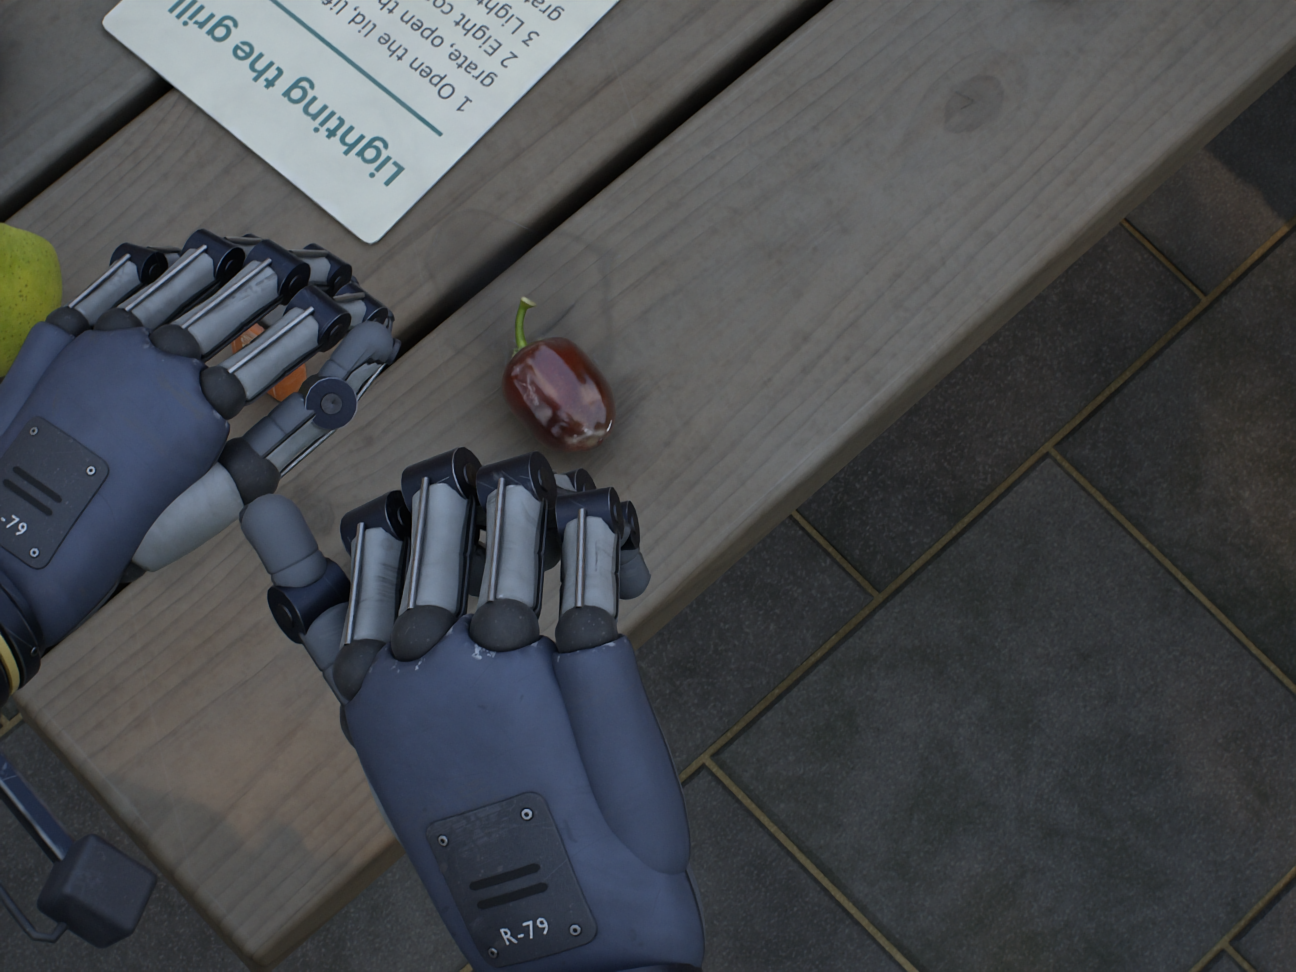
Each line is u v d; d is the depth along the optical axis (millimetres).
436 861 794
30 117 1290
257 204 1280
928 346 1271
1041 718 1999
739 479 1249
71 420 1003
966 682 2005
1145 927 1955
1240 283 2108
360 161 1286
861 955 1942
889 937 1949
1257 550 2044
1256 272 2111
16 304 1195
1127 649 2017
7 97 1292
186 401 1003
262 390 1019
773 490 1248
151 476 999
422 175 1285
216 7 1308
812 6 1339
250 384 1014
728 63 1315
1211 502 2054
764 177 1294
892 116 1306
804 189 1293
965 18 1323
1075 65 1318
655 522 1241
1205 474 2060
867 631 2014
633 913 783
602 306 1271
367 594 815
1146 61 1320
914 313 1276
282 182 1284
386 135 1291
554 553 857
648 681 1995
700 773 1978
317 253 1064
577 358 1231
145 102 1309
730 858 1960
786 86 1308
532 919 785
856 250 1284
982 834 1971
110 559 1000
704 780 1976
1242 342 2093
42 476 998
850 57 1314
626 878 782
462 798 786
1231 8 1330
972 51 1318
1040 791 1982
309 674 1214
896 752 1987
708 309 1273
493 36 1308
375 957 1929
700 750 1984
